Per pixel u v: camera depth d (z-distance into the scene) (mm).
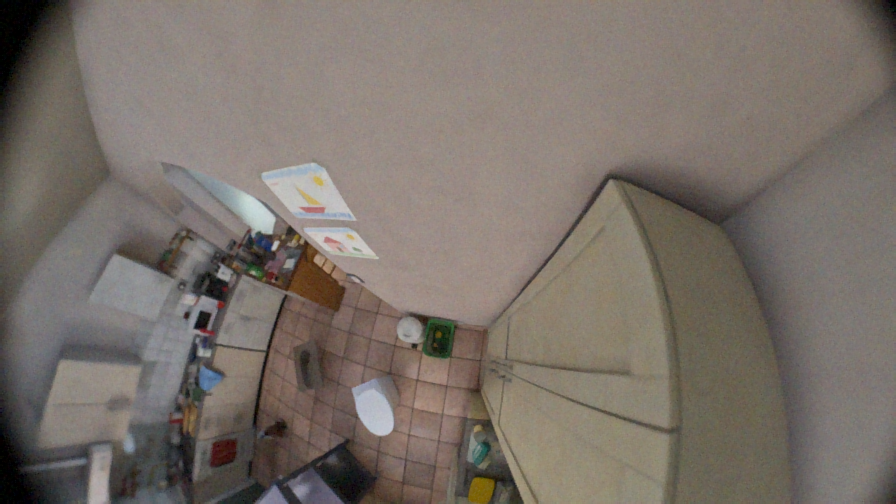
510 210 376
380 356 1824
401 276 836
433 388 1691
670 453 61
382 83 165
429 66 149
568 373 287
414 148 266
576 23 81
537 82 153
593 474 130
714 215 211
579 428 198
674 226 187
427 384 1709
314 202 401
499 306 1086
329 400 1501
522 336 666
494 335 1413
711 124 95
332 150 261
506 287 784
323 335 1875
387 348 1873
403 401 1602
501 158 269
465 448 793
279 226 2478
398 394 1633
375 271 830
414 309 1579
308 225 514
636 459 87
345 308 2066
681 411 78
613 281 227
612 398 161
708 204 200
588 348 258
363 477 989
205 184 876
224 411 737
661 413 89
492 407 937
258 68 93
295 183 332
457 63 145
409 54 133
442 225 454
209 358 766
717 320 113
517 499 617
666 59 71
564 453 210
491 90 174
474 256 576
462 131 234
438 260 633
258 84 113
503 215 393
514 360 709
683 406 79
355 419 1439
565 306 375
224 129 152
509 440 499
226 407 779
